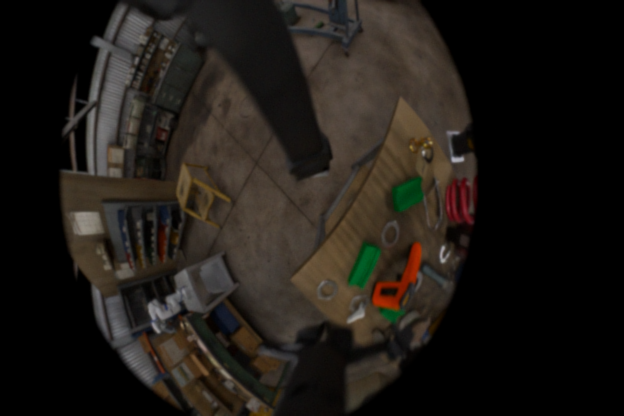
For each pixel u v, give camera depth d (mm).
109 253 598
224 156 1652
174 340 586
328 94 1063
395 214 195
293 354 76
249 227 1402
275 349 88
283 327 1098
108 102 959
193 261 2012
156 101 1986
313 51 1134
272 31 51
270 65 70
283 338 1072
